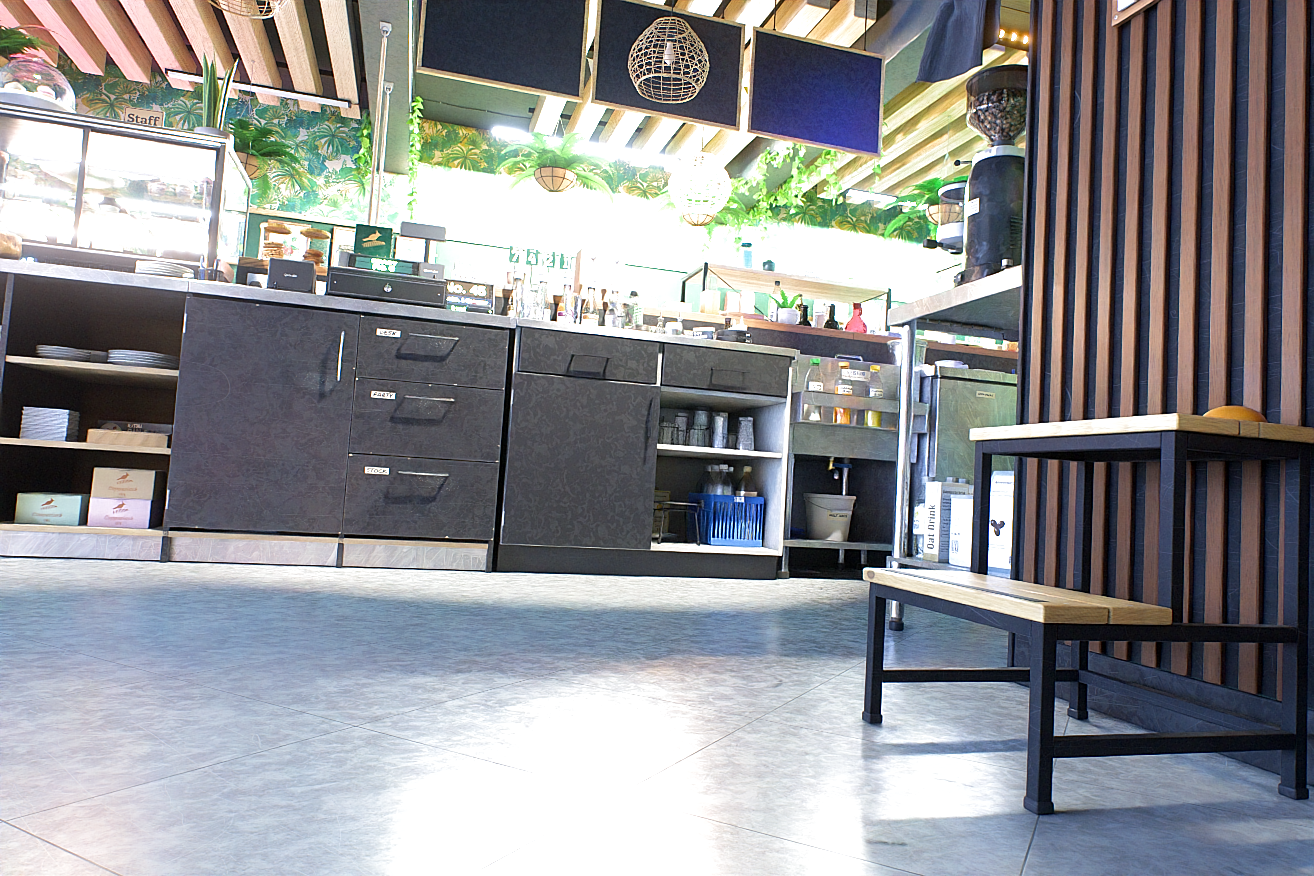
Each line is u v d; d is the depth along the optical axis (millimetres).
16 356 2629
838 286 5564
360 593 2315
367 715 1176
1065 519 1573
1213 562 1267
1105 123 1539
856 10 4738
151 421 3306
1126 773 1126
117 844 742
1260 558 1203
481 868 739
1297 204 1187
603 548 3169
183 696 1213
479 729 1143
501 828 826
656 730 1190
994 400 3603
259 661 1454
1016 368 4484
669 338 3205
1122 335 1464
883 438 3557
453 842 788
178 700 1191
